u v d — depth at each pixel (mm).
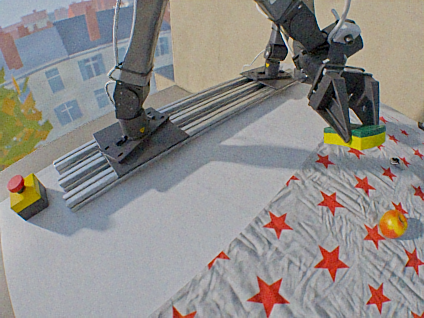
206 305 236
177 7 1655
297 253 299
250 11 1213
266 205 369
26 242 254
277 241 315
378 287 241
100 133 446
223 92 692
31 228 277
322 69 265
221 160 453
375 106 259
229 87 710
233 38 1444
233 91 654
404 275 248
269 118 595
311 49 296
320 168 449
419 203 369
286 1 244
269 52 667
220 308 234
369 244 303
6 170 1185
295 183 412
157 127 461
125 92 331
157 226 324
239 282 263
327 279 263
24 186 283
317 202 377
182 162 441
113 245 288
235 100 661
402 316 195
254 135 528
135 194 369
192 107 560
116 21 242
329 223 341
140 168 409
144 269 267
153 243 301
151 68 341
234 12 1301
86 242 283
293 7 250
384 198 384
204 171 425
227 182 407
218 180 410
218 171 428
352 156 488
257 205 370
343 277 263
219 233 324
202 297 244
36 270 225
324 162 465
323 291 249
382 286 241
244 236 321
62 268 241
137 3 232
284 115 615
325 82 256
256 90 729
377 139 236
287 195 388
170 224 330
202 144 489
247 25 1295
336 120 268
